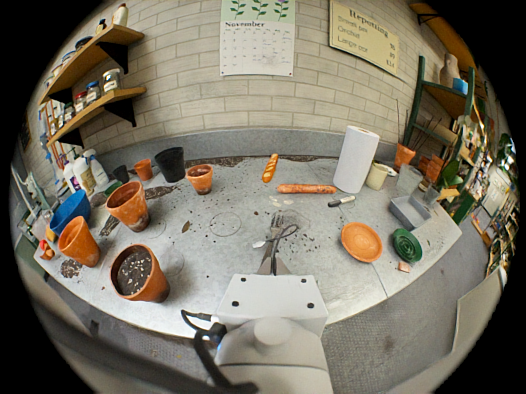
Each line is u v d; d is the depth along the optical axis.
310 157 0.750
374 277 0.266
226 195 0.491
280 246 0.347
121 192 0.328
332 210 0.447
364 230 0.363
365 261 0.282
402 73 0.440
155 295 0.187
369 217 0.422
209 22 0.305
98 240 0.290
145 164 0.521
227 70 0.477
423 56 0.274
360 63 0.457
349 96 0.585
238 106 0.595
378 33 0.297
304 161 0.713
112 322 0.553
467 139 0.202
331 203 0.449
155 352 0.520
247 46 0.413
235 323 0.091
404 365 0.314
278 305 0.102
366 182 0.576
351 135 0.417
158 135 0.606
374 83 0.522
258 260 0.317
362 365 0.479
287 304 0.103
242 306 0.100
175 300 0.227
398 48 0.324
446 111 0.526
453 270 0.790
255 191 0.512
